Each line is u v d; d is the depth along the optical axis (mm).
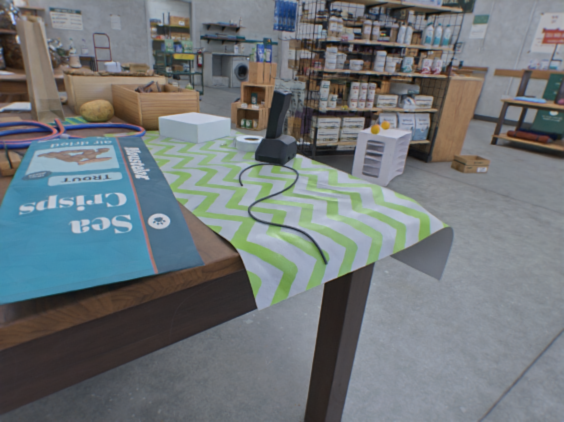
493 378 1193
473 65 6885
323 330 852
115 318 453
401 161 3175
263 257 490
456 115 3614
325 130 3262
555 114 5649
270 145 867
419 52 3526
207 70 9735
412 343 1322
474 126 6210
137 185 449
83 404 1022
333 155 3790
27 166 486
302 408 1052
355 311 800
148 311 479
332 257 547
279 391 1101
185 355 1208
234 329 1335
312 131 3329
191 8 9252
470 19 6766
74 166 491
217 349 1241
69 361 437
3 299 291
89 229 373
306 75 3412
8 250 336
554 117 5668
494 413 1072
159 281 420
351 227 587
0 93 2050
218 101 7236
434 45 3257
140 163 527
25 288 306
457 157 3533
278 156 856
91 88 1311
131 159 536
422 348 1301
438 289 1649
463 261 1898
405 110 3412
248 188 706
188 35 13643
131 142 631
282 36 6946
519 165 3871
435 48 3241
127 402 1036
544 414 1078
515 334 1398
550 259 1973
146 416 1000
